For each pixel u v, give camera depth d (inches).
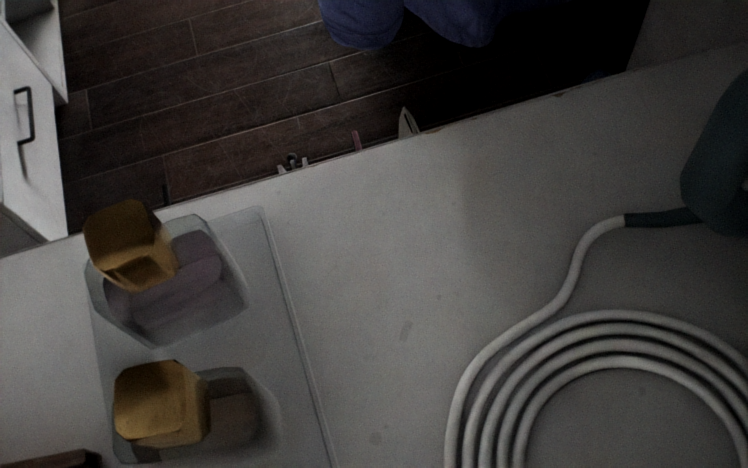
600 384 13.80
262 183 16.23
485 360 13.99
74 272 15.82
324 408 14.14
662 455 13.19
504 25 70.23
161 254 11.83
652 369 13.63
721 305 14.15
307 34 72.13
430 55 69.72
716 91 16.01
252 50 72.02
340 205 15.83
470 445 13.38
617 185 15.37
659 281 14.47
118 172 68.00
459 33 37.45
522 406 13.63
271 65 71.09
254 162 67.00
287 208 15.92
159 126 69.57
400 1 35.86
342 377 14.34
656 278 14.50
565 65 67.79
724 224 13.36
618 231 14.97
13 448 14.42
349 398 14.17
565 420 13.61
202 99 70.31
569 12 70.08
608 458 13.27
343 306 14.91
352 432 13.91
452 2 35.58
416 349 14.41
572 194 15.39
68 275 15.81
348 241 15.47
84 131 70.20
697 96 16.01
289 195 16.05
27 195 55.72
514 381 13.76
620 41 68.23
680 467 13.07
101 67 73.04
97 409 14.58
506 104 66.78
